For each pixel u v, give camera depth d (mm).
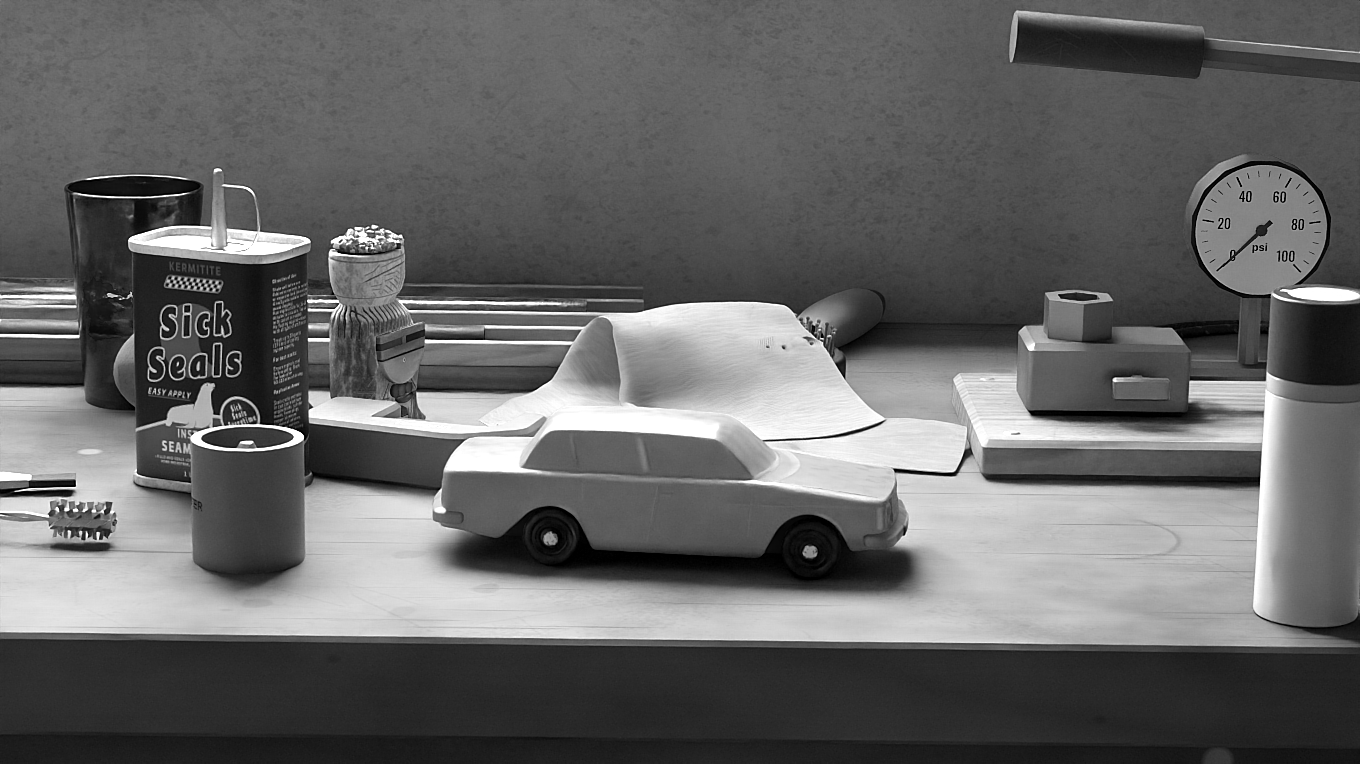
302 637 1217
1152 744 1231
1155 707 1227
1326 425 1229
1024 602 1275
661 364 1566
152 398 1413
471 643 1217
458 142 1780
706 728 1226
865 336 1755
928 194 1790
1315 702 1227
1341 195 1794
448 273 1796
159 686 1219
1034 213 1794
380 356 1500
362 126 1777
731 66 1773
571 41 1769
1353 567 1248
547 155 1782
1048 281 1802
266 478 1289
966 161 1787
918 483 1452
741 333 1582
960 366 1687
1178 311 1807
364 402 1473
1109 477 1462
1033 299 1804
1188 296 1805
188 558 1315
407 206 1787
